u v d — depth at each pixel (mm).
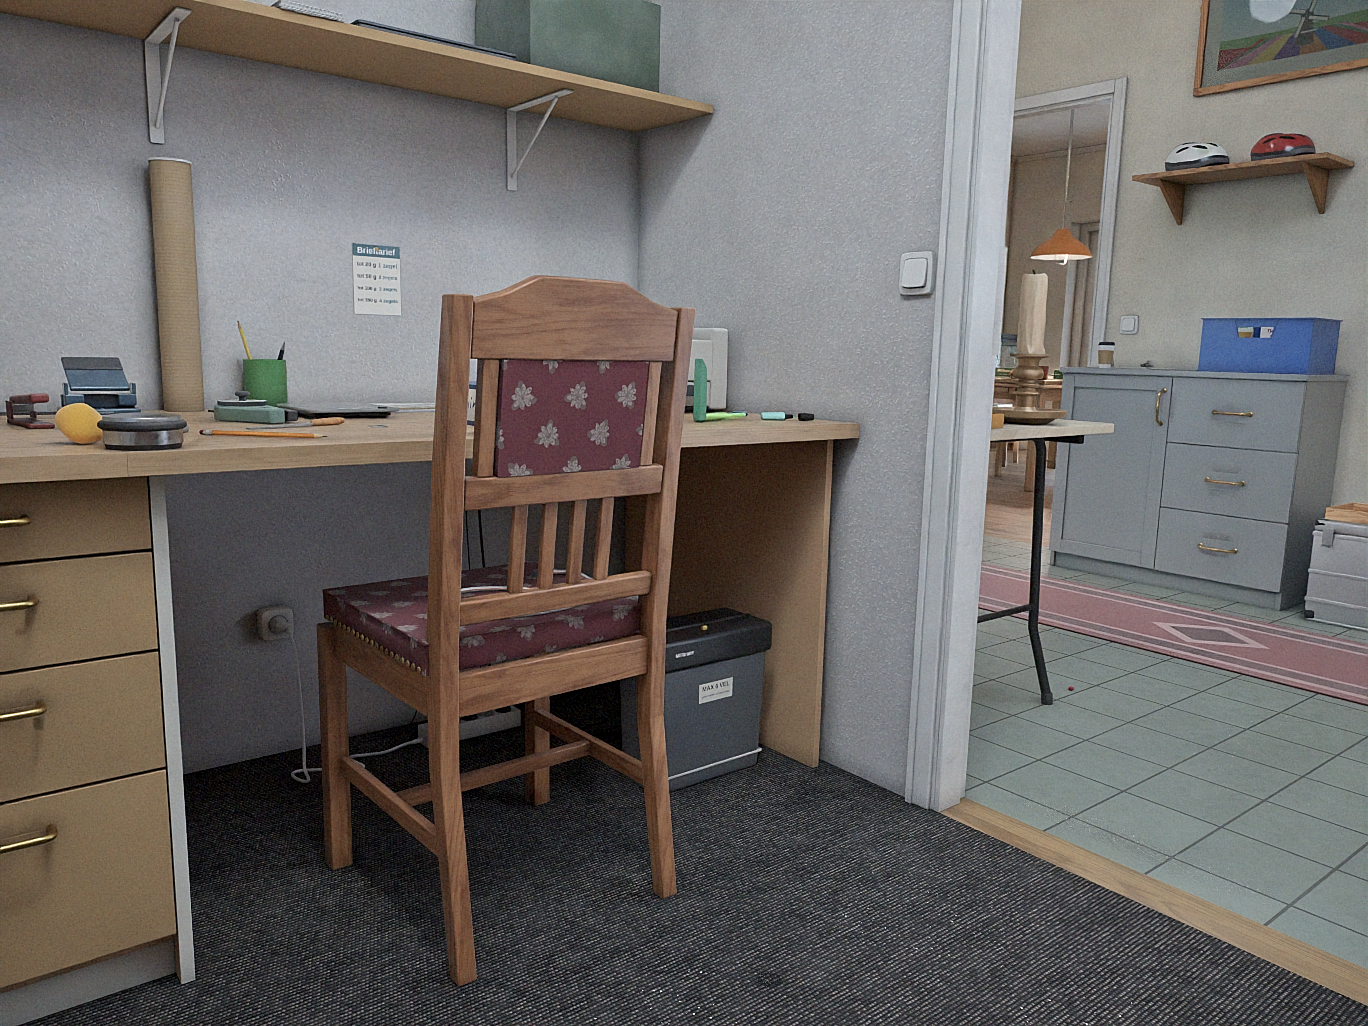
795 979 1455
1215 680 2868
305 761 2089
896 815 1980
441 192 2260
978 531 1947
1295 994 1448
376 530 2275
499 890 1673
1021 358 2385
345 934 1538
